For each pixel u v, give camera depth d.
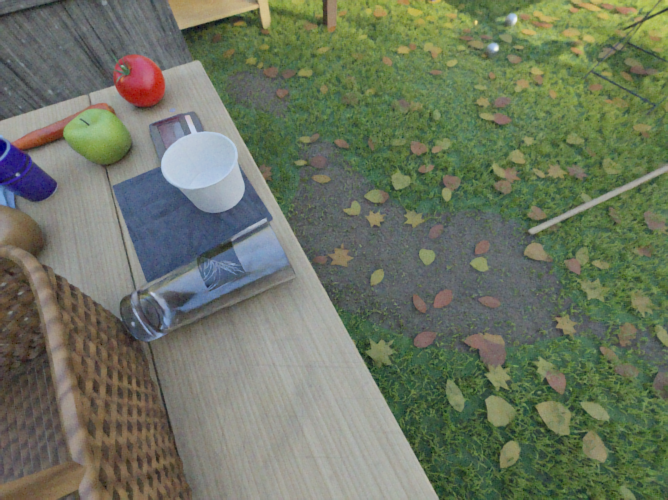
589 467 0.842
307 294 0.320
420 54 1.764
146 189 0.384
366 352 0.989
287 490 0.245
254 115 1.532
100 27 0.625
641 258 1.160
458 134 1.452
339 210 1.264
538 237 1.204
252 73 1.686
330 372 0.285
